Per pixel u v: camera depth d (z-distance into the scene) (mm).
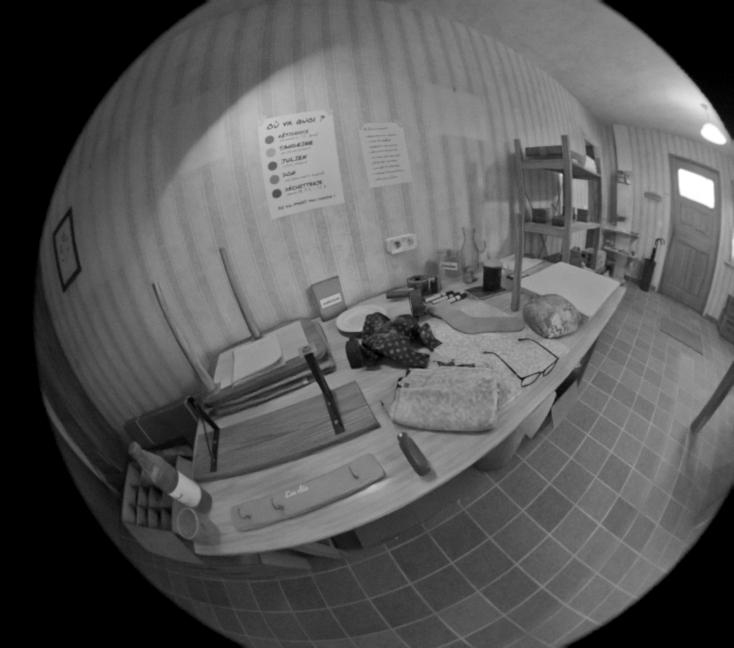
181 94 237
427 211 1013
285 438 403
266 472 339
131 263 415
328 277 909
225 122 438
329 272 903
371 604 349
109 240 300
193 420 687
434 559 554
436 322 764
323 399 502
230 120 445
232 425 425
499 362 551
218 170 517
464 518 714
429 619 265
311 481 319
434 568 512
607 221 2424
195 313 657
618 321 1672
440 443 389
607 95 836
